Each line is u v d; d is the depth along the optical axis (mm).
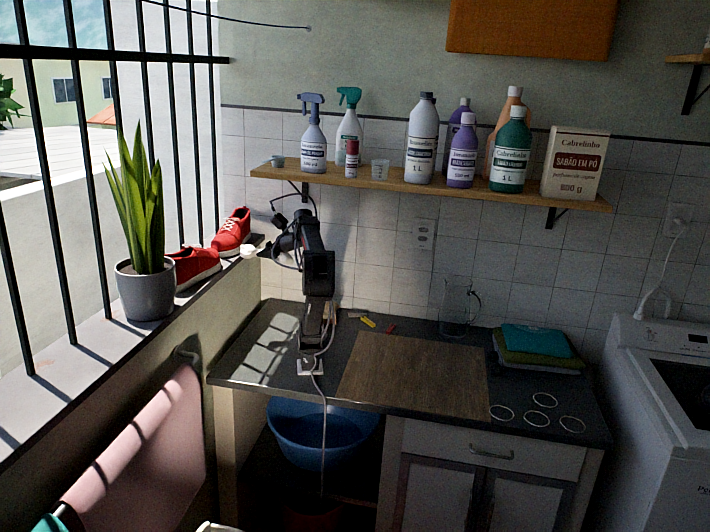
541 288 1873
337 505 2055
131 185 1175
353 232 1931
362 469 1807
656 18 1511
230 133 1882
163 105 3404
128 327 1263
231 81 1813
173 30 3216
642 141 1637
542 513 1532
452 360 1718
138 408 1269
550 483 1482
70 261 3223
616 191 1705
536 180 1728
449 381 1601
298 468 1793
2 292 2729
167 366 1391
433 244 1889
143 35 1288
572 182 1468
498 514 1563
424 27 1637
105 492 992
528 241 1820
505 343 1752
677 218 1686
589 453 1445
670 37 1522
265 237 2006
